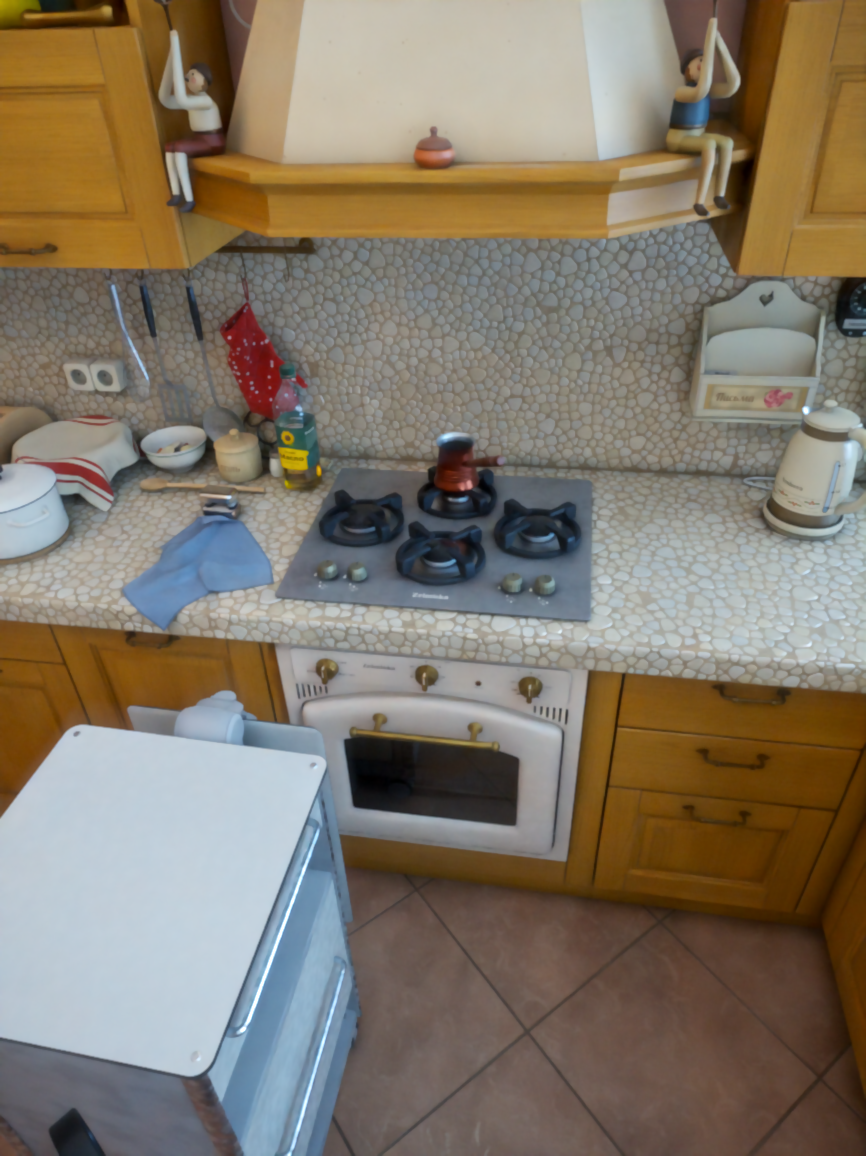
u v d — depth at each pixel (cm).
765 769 152.4
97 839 109.6
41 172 132.7
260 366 176.9
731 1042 167.4
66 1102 103.0
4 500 155.4
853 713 140.7
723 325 160.8
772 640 135.0
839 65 107.1
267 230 119.1
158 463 185.9
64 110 126.4
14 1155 155.3
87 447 181.0
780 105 110.6
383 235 116.9
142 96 123.1
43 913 100.9
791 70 108.1
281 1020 115.5
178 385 185.4
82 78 123.1
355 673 151.8
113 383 188.2
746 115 125.1
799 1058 164.7
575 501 172.6
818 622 138.3
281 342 179.6
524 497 174.7
